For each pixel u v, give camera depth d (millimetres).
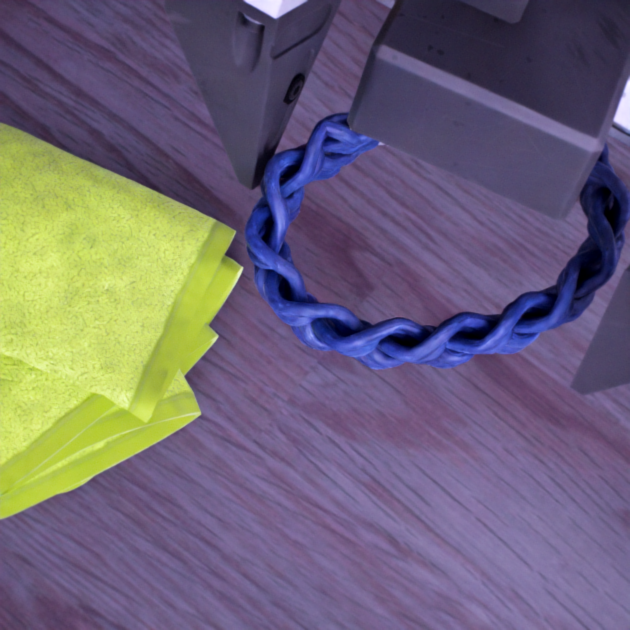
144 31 570
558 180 290
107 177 539
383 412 544
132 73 567
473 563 535
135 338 518
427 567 535
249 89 411
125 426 515
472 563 535
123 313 519
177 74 567
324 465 541
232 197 558
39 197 525
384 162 560
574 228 556
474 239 555
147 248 529
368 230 556
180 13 405
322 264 554
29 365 515
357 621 531
